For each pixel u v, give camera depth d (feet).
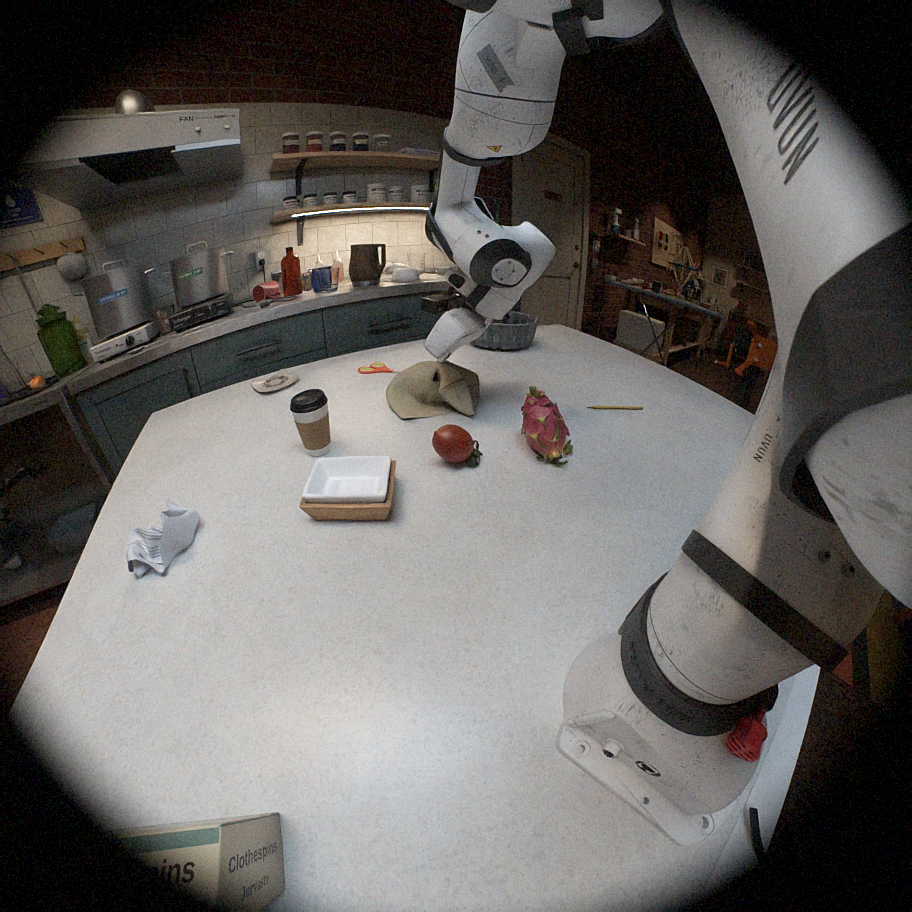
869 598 0.195
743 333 4.246
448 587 1.144
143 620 0.811
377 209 4.423
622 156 6.686
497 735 0.677
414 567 1.219
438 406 2.298
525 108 0.635
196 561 1.123
